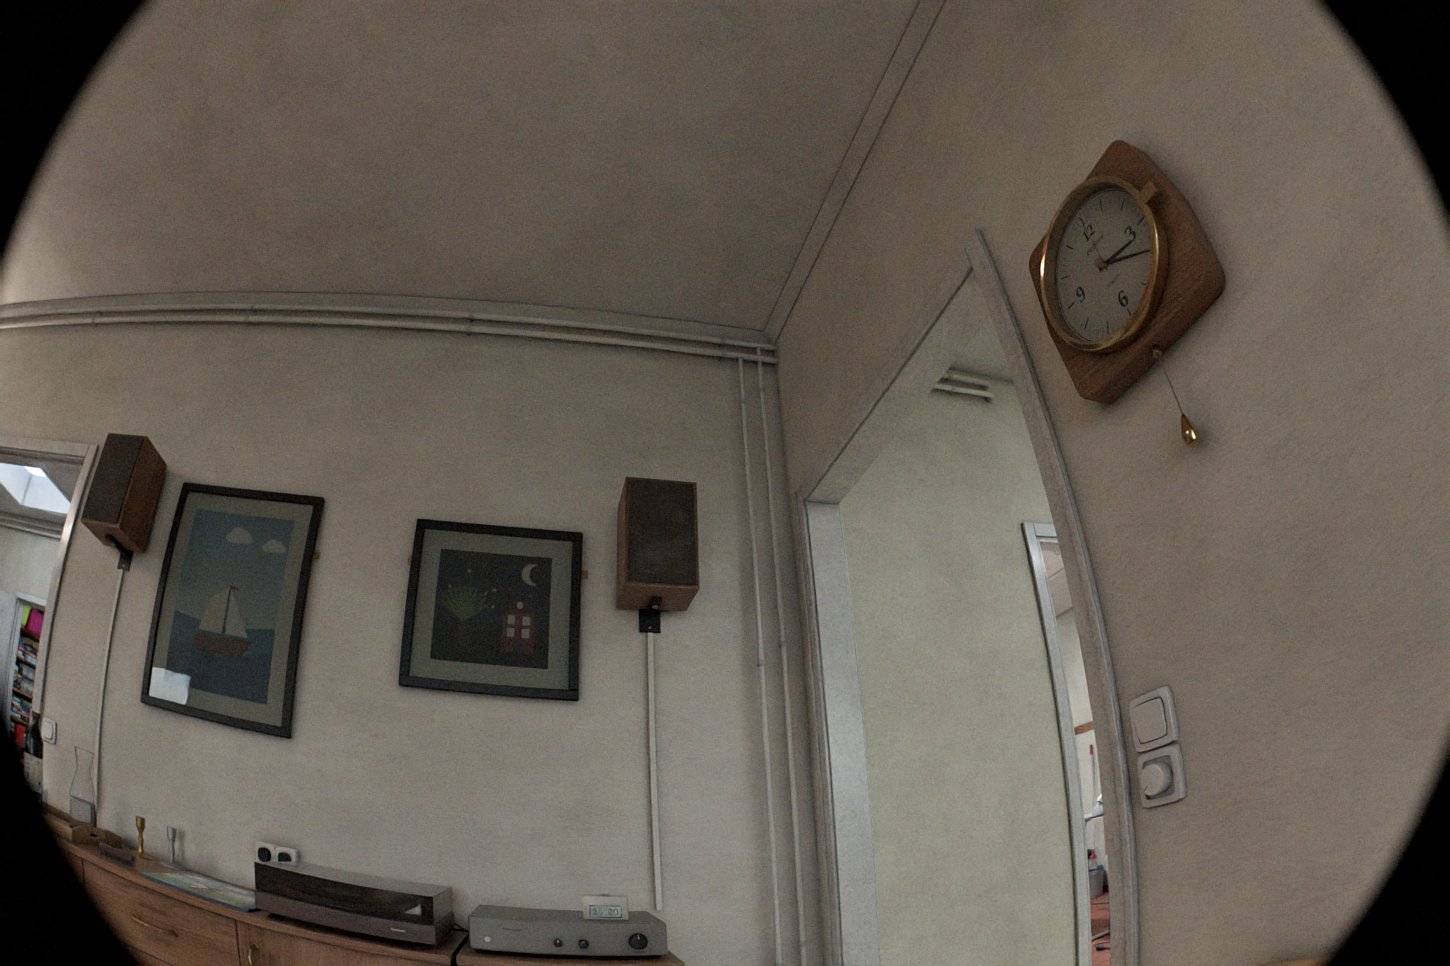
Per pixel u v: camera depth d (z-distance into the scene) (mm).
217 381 1941
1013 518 2537
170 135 1394
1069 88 970
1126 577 865
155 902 851
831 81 1657
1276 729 561
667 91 1671
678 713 1886
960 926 1735
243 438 1884
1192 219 717
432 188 1868
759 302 2453
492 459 2106
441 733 1678
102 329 1859
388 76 1482
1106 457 929
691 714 1894
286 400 1993
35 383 1643
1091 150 937
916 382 1635
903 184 1622
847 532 2313
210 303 2057
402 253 2084
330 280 2132
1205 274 680
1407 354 420
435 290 2261
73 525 1509
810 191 2013
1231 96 621
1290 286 584
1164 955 608
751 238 2181
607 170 1900
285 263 2015
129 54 1058
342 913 1035
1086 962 1712
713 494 2251
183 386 1888
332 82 1447
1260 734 583
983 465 2623
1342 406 518
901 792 1921
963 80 1321
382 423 2058
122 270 1803
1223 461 704
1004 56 1155
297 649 1639
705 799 1783
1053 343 1063
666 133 1799
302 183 1736
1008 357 1172
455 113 1643
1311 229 538
